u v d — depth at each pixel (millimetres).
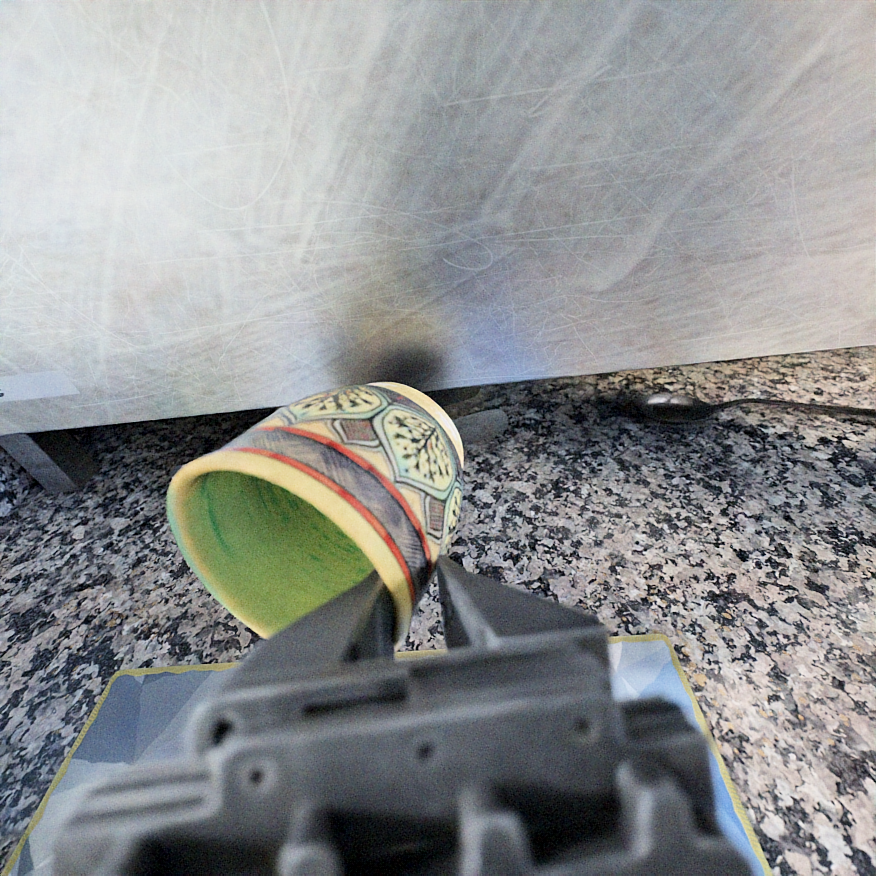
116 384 213
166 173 156
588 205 165
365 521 112
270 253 174
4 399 217
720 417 360
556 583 257
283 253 174
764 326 198
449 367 210
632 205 165
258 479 175
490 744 52
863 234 173
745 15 132
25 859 183
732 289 187
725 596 239
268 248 173
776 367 409
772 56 138
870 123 150
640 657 218
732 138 152
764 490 294
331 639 77
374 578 120
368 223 168
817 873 155
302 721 53
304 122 147
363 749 51
